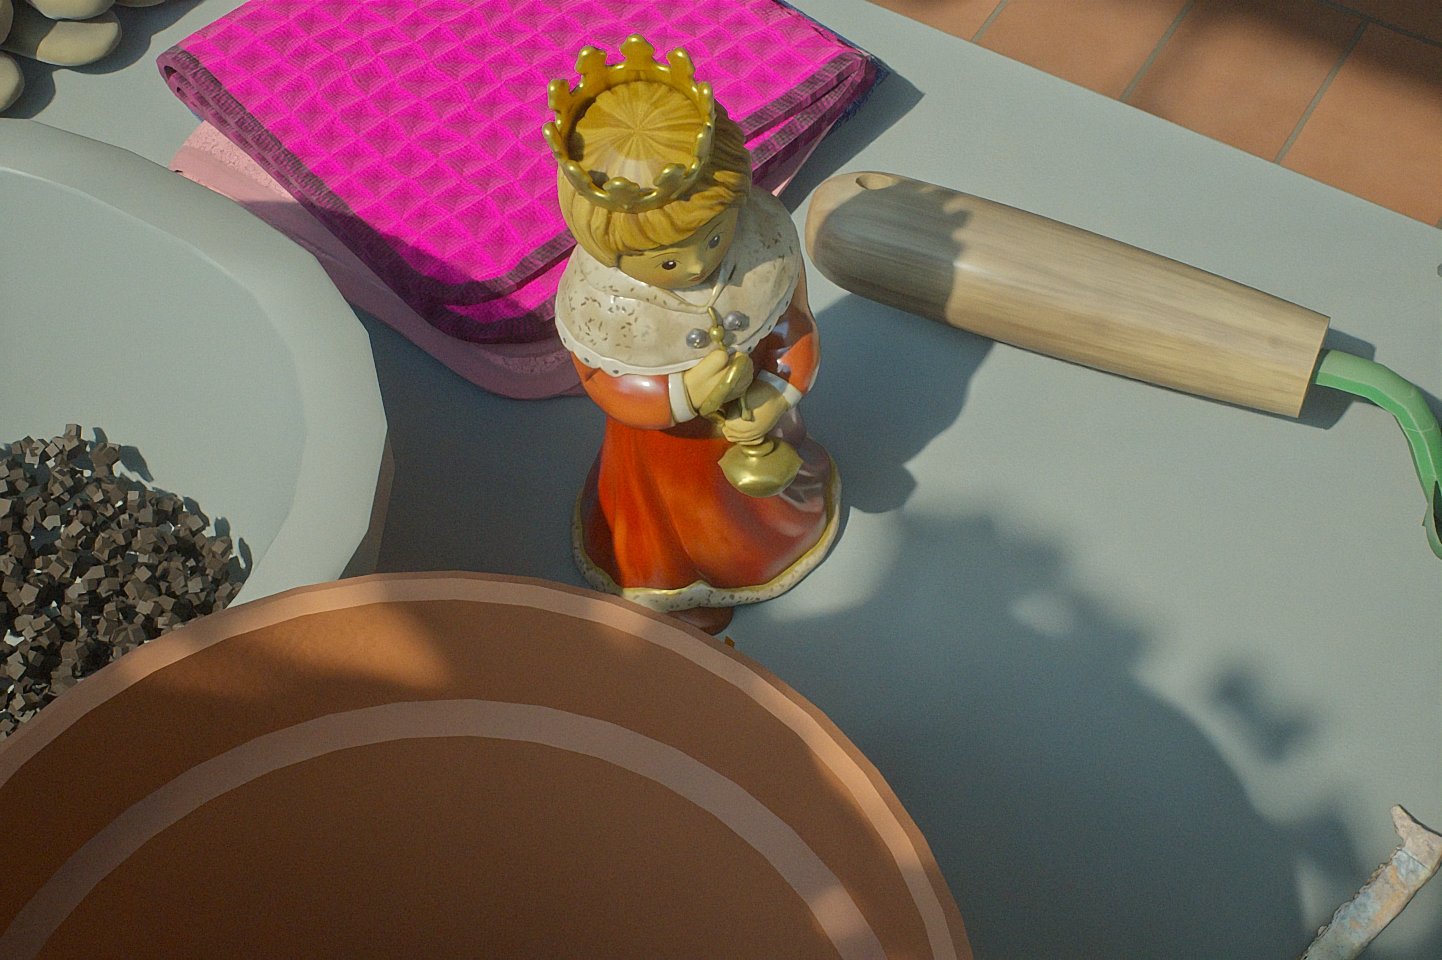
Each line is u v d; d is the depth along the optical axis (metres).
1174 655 0.492
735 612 0.500
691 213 0.407
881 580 0.504
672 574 0.490
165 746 0.348
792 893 0.345
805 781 0.334
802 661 0.492
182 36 0.607
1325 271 0.555
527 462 0.524
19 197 0.466
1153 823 0.469
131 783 0.348
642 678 0.345
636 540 0.487
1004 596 0.502
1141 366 0.503
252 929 0.376
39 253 0.474
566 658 0.349
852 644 0.495
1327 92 1.785
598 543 0.494
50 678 0.474
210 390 0.472
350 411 0.425
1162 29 1.828
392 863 0.379
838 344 0.543
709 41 0.565
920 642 0.495
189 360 0.472
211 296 0.453
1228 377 0.497
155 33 0.607
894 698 0.487
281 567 0.405
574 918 0.387
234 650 0.340
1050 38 1.823
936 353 0.542
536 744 0.360
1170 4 1.845
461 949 0.397
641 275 0.421
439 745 0.362
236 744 0.357
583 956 0.393
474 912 0.390
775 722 0.330
